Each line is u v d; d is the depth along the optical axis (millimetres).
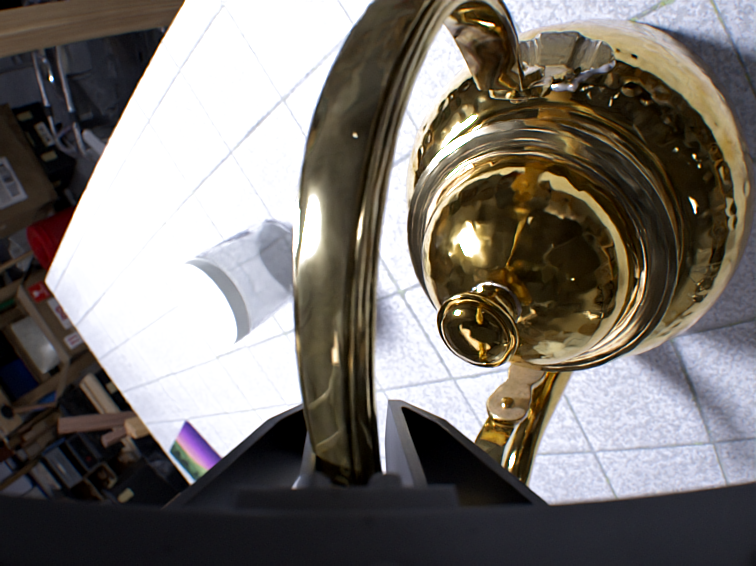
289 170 362
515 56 95
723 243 138
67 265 767
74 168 2303
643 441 298
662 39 155
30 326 2638
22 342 2611
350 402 69
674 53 140
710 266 142
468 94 162
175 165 444
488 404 175
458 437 93
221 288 326
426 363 381
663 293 133
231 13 319
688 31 184
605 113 136
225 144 389
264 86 335
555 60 140
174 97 397
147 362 754
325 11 279
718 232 136
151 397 834
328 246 63
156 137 441
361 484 76
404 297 359
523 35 159
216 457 780
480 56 99
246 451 88
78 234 671
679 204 135
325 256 63
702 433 270
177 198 470
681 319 156
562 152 130
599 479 336
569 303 125
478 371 353
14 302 2806
